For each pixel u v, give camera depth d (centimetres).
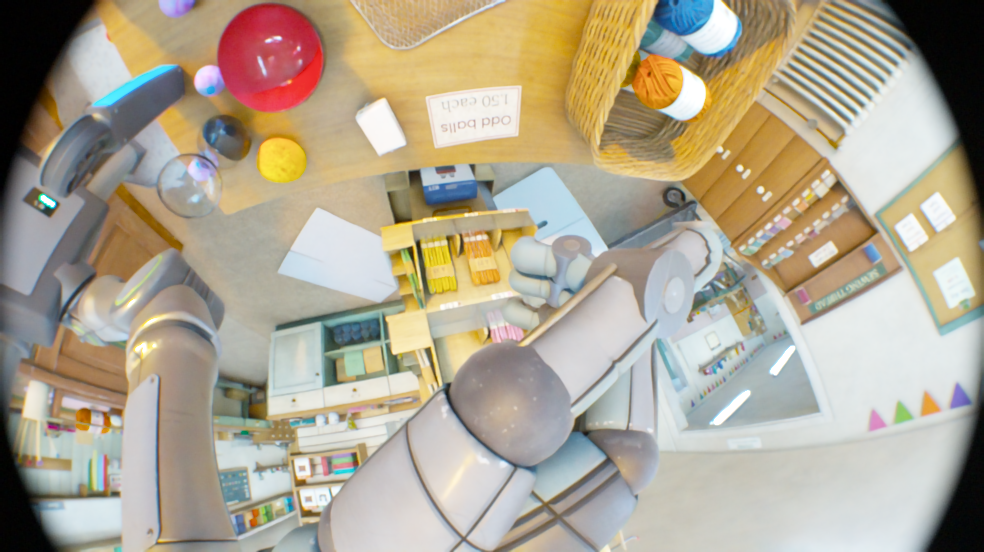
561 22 19.7
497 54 23.1
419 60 21.6
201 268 97.1
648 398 5.3
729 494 96.9
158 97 7.8
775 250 90.4
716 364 382.7
